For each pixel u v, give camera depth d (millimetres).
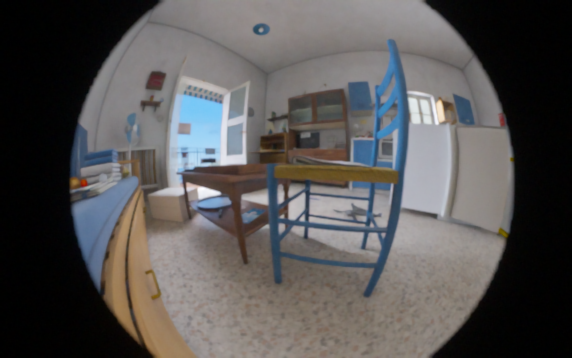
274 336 189
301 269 493
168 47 681
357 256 542
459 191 459
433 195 696
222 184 481
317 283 408
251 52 2068
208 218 622
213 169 517
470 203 335
